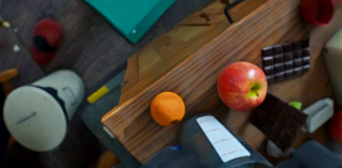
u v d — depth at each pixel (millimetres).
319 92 391
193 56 332
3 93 992
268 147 387
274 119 318
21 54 1036
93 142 1254
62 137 744
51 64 1080
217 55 336
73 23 1034
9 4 942
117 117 345
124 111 344
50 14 1001
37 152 1227
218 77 348
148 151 373
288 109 291
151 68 525
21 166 1243
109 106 759
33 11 980
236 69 291
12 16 965
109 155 1215
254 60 347
